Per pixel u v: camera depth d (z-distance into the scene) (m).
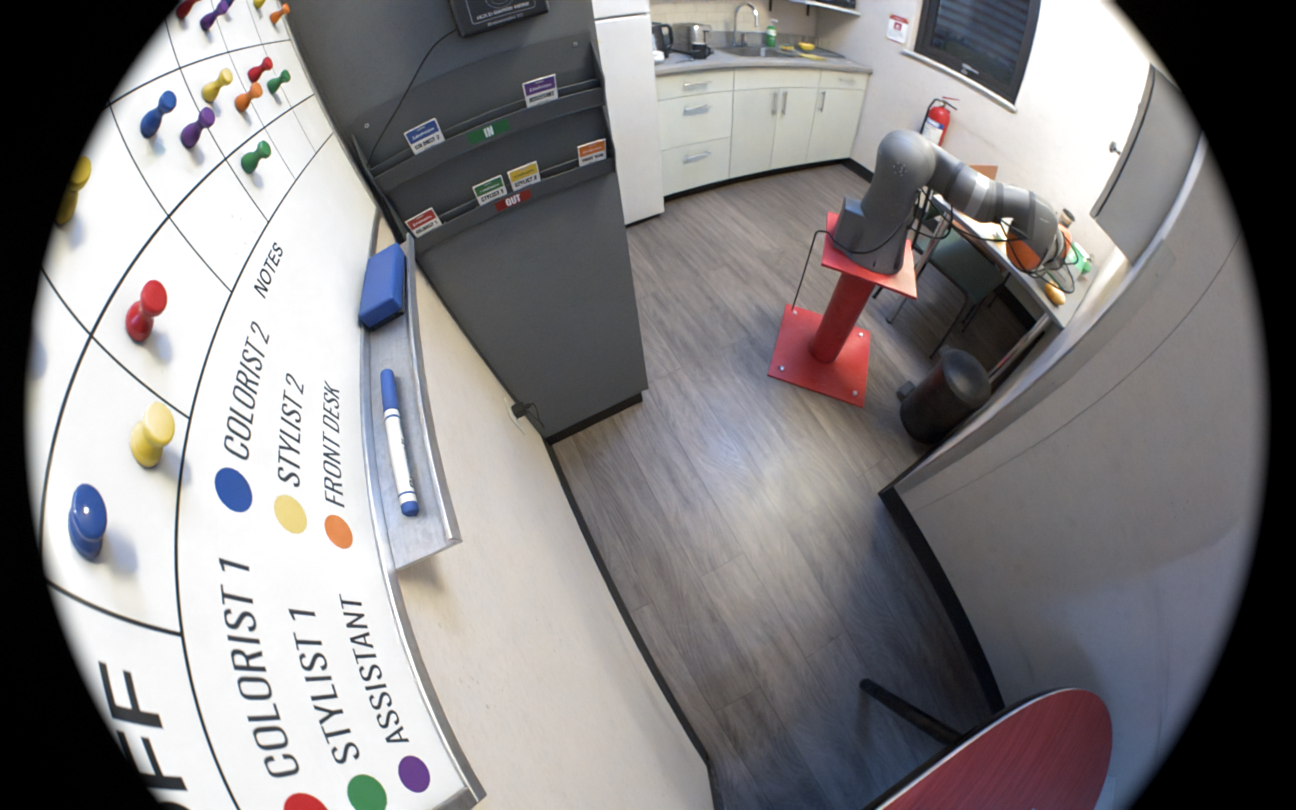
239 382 0.128
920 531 1.108
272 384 0.160
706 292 1.790
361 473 0.233
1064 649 0.474
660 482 1.387
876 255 0.961
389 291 0.307
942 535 0.998
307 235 0.234
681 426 1.481
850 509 1.273
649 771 0.449
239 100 0.096
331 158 0.299
